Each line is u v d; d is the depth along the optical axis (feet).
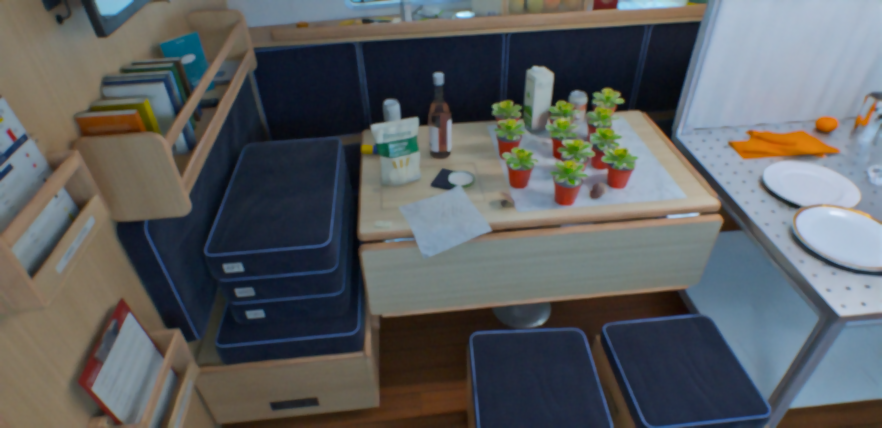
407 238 5.023
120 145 3.752
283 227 4.979
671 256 5.412
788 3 5.607
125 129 3.865
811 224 4.924
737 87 6.186
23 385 3.114
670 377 4.759
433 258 5.097
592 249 5.237
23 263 2.958
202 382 5.385
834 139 6.196
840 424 5.866
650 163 5.785
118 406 3.810
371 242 6.866
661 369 4.829
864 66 6.157
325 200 5.322
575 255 5.265
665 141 6.126
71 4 3.882
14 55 3.260
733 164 5.831
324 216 5.113
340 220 5.626
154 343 4.390
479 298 5.515
